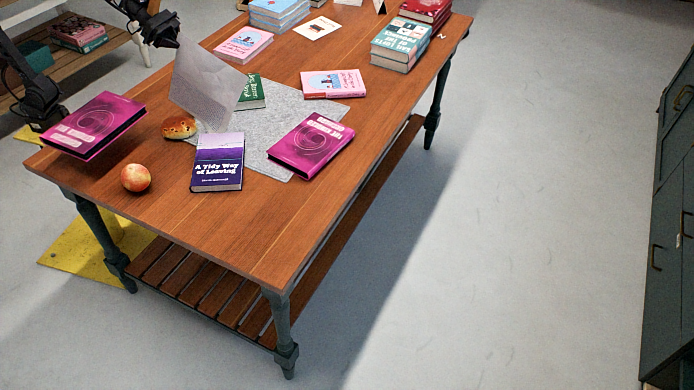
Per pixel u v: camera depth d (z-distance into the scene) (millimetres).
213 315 1664
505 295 1999
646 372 1636
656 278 1869
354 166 1406
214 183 1292
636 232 2268
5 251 2050
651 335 1712
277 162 1390
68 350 1761
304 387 1702
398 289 1998
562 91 3069
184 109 1480
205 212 1260
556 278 2068
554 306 1972
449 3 1999
